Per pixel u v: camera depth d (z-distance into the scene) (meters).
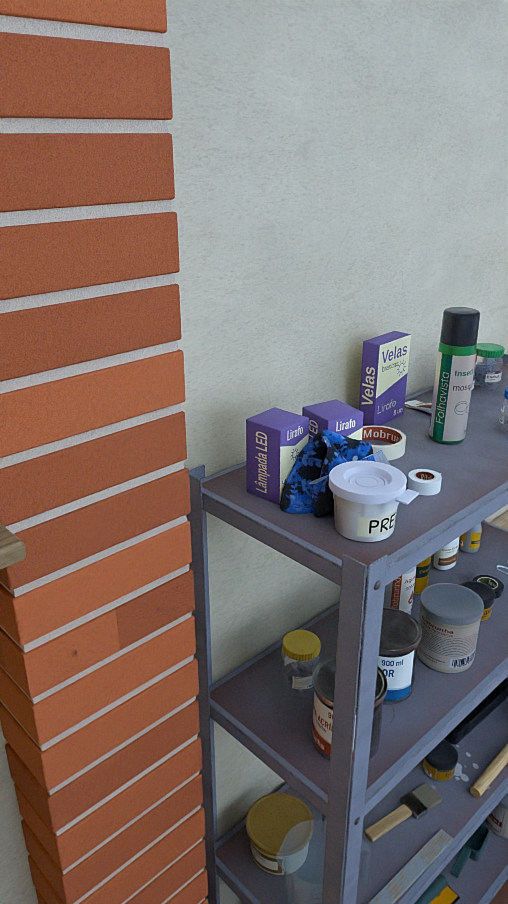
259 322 1.033
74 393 0.711
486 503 0.968
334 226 1.083
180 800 1.055
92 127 0.644
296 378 1.130
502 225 1.432
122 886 1.018
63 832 0.903
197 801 1.087
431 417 1.150
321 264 1.089
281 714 1.141
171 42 0.800
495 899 1.814
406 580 1.309
